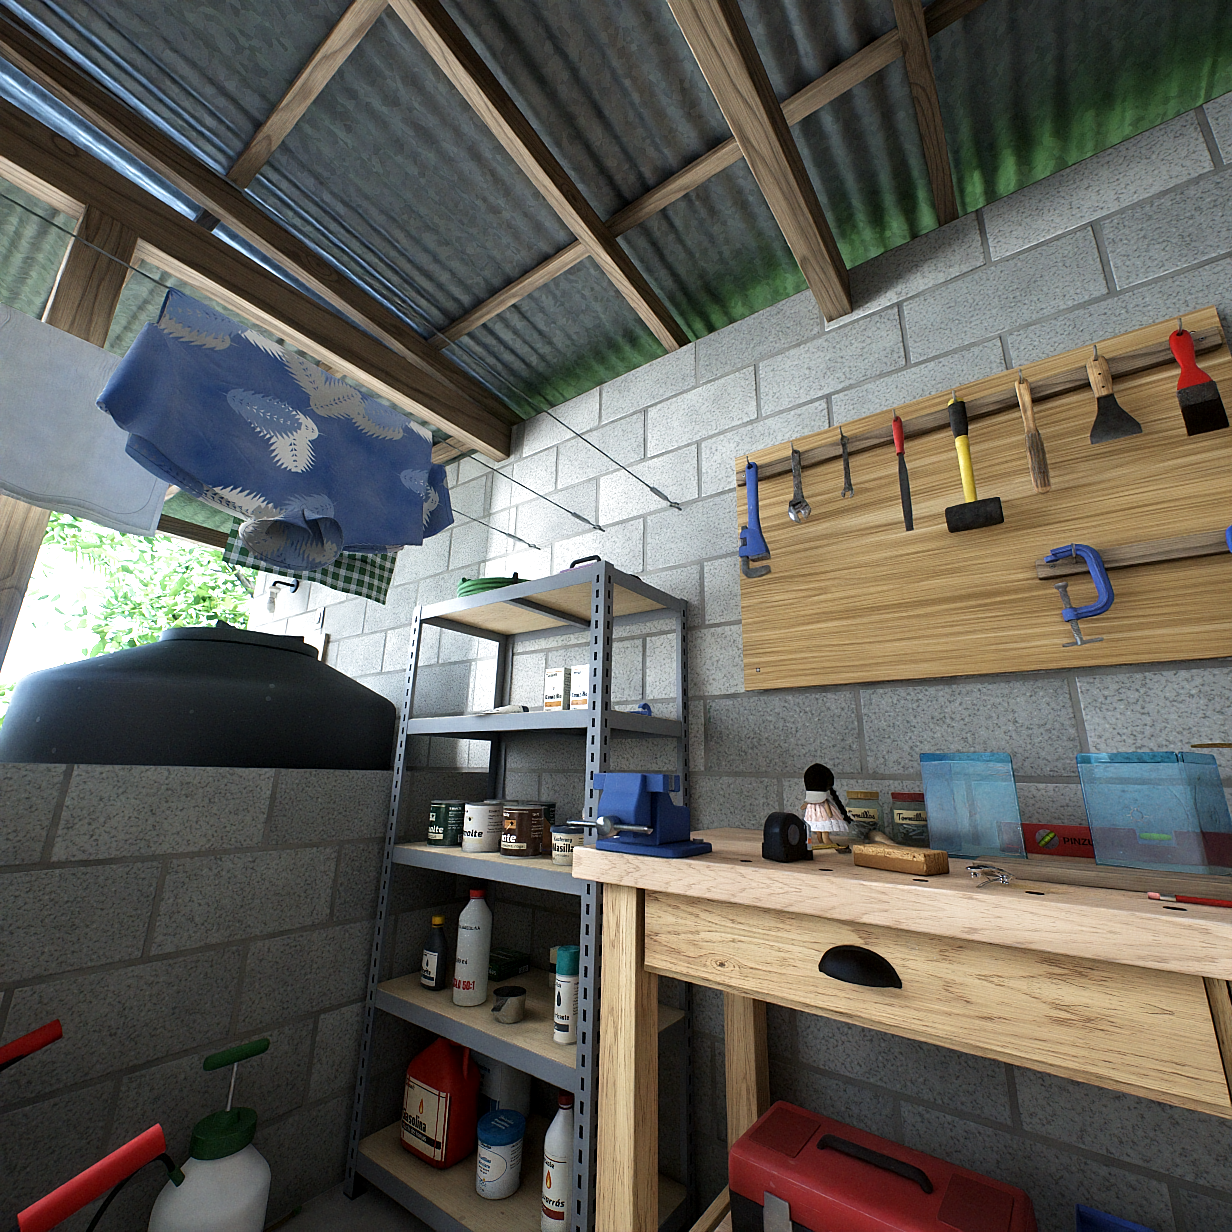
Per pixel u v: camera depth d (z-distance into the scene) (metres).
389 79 1.409
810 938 0.804
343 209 1.725
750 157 1.209
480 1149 1.306
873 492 1.422
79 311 1.295
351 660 2.752
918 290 1.507
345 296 1.885
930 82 1.228
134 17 1.332
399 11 1.180
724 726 1.543
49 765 1.143
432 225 1.748
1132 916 0.584
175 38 1.352
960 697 1.237
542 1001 1.457
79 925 1.143
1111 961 0.586
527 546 2.190
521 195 1.653
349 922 1.566
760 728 1.483
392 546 1.308
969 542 1.270
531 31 1.300
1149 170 1.259
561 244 1.787
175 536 3.281
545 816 1.676
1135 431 1.086
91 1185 0.682
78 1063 1.114
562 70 1.368
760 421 1.702
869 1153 0.900
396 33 1.313
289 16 1.310
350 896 1.577
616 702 1.774
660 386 1.974
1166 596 1.056
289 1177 1.366
